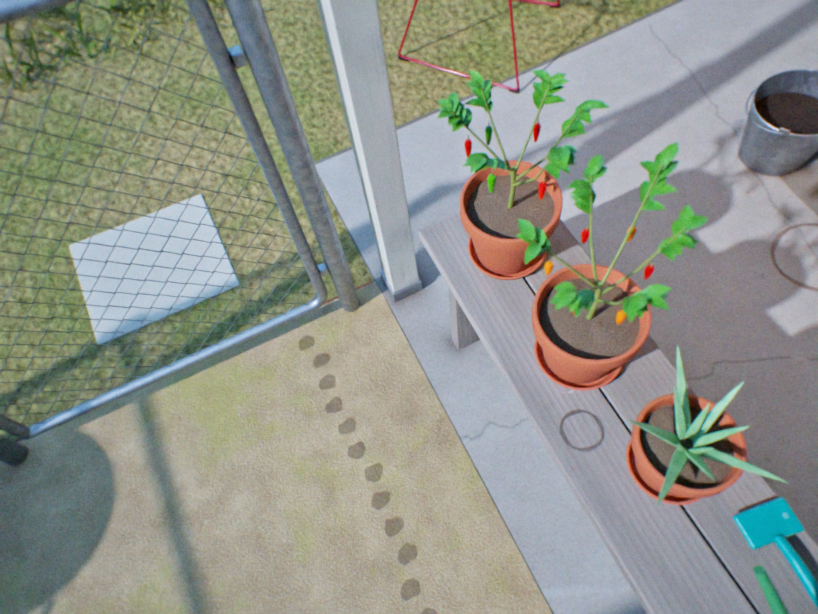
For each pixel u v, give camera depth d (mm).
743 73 2407
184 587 1769
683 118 2342
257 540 1803
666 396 1256
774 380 1882
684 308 2006
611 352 1291
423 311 2083
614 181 2248
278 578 1754
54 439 1998
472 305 1570
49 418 1919
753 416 1840
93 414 2023
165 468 1922
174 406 2009
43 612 1780
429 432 1895
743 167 2223
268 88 1290
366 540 1775
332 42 1282
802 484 1752
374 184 1606
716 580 1260
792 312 1971
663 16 2576
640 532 1307
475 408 1918
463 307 1585
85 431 2000
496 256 1499
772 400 1857
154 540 1832
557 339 1315
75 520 1880
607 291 1353
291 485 1862
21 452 1958
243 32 1184
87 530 1864
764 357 1915
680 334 1968
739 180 2200
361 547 1768
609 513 1327
